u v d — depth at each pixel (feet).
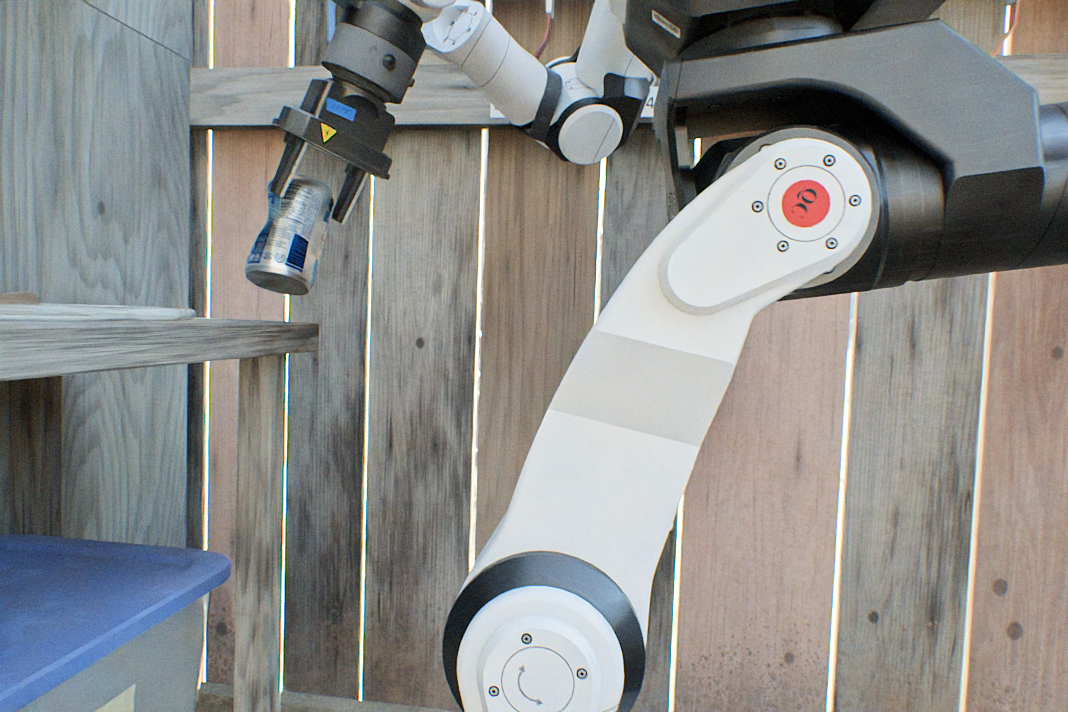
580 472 1.769
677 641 3.888
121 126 3.508
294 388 4.143
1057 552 3.588
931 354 3.628
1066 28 3.472
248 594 2.825
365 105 2.538
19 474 2.950
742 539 3.812
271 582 2.839
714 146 1.791
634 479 1.758
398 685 4.138
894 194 1.646
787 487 3.765
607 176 3.824
